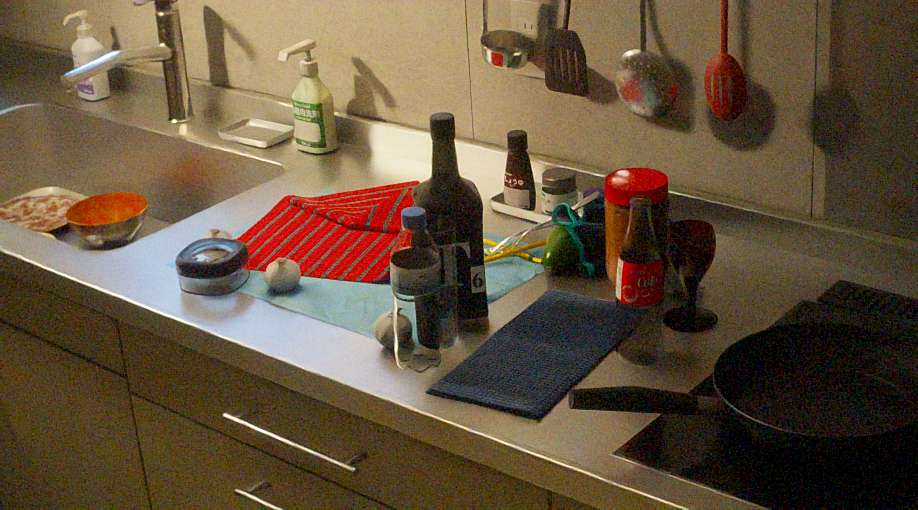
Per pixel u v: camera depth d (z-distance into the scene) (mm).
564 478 1594
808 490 1506
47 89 2998
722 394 1644
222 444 2047
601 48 2171
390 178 2406
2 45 3191
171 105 2725
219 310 1994
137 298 2044
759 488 1516
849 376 1708
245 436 2002
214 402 2022
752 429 1556
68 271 2143
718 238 2111
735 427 1630
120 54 2597
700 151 2121
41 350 2296
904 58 1857
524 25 2238
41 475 2457
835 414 1632
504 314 1932
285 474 1972
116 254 2190
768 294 1936
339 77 2556
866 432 1593
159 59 2668
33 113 2930
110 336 2141
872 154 1938
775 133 2028
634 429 1649
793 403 1661
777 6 1954
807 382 1702
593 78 2200
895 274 1955
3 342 2374
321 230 2217
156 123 2744
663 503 1512
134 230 2668
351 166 2467
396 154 2500
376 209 2224
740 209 2085
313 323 1941
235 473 2052
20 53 3154
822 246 2016
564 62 2128
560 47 2121
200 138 2648
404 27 2414
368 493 1867
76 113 2860
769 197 2072
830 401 1659
